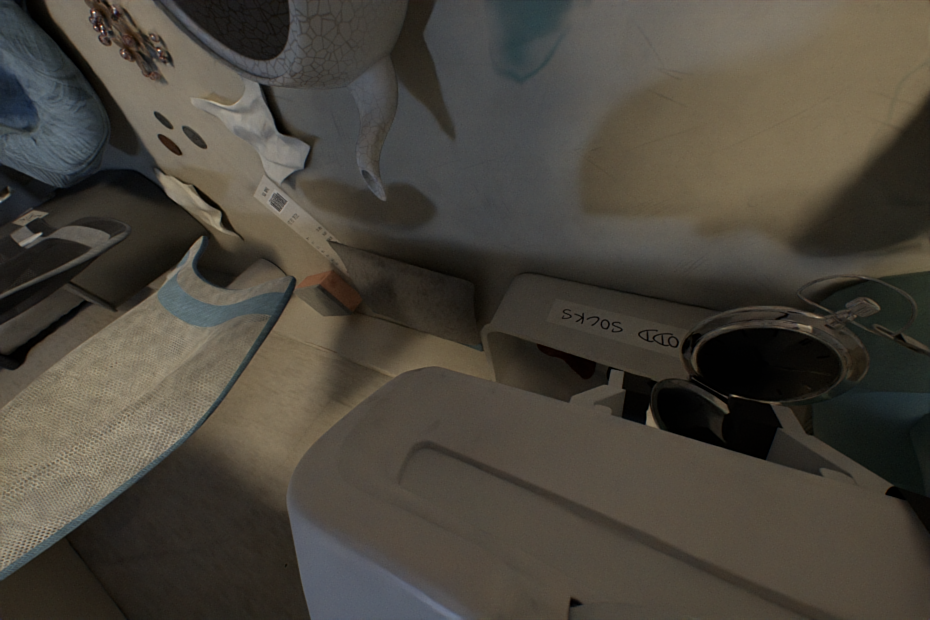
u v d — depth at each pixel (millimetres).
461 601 52
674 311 261
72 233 370
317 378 580
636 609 53
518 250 299
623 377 143
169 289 255
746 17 145
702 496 80
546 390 391
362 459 86
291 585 405
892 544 71
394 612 60
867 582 65
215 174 452
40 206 560
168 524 490
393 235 372
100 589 452
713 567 68
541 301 288
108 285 542
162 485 531
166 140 436
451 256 353
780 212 193
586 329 264
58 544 493
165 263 592
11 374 805
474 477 87
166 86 354
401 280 371
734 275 232
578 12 165
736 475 85
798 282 219
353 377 561
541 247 284
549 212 253
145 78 360
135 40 310
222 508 483
